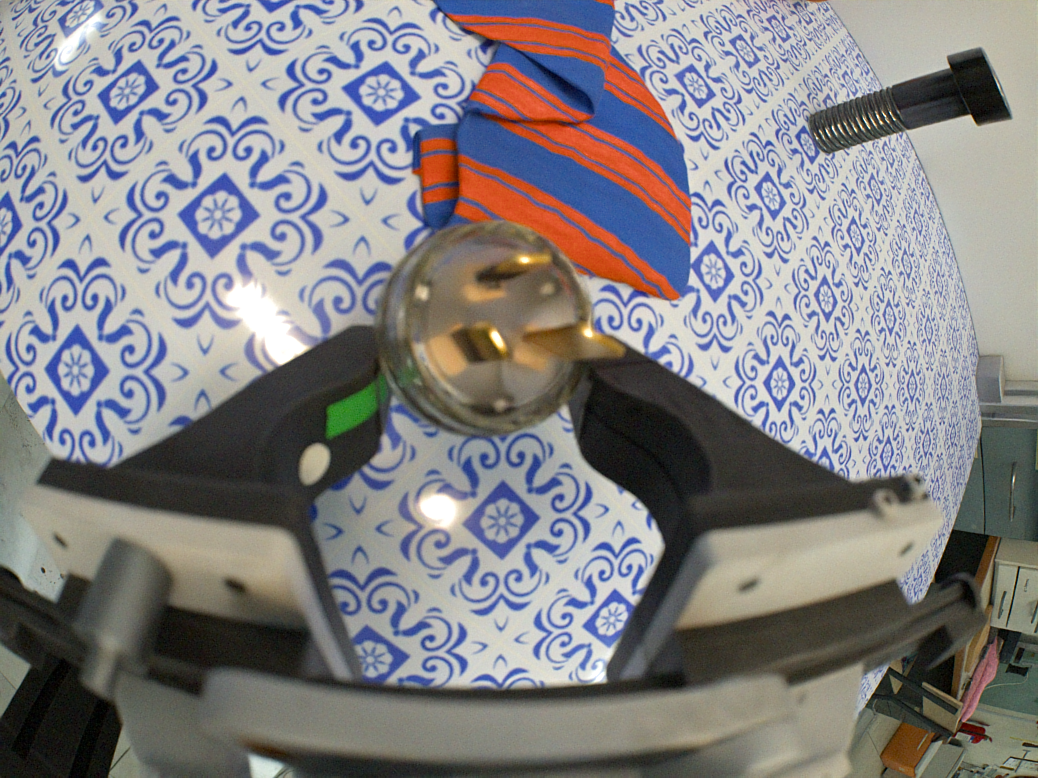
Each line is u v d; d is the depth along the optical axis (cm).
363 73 13.9
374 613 14.3
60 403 10.2
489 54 15.7
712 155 20.0
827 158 24.4
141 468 6.0
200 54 11.5
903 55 26.1
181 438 6.8
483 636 15.8
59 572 28.7
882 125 19.3
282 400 8.1
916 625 5.4
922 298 30.4
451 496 15.4
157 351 11.7
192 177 11.9
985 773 195.2
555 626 16.9
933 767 209.3
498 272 8.1
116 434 11.1
